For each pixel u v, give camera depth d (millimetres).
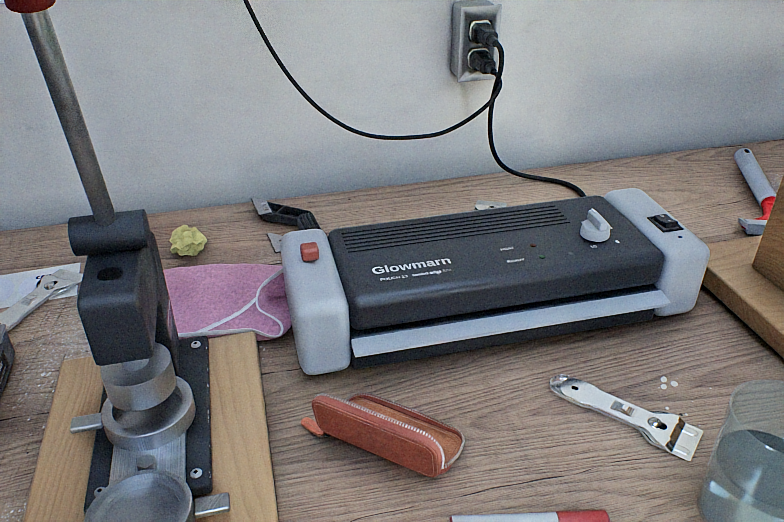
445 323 714
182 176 1015
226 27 916
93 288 513
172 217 1003
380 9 951
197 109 966
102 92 924
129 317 515
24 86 898
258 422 636
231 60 941
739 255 844
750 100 1184
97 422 599
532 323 716
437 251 740
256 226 980
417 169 1102
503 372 723
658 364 732
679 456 626
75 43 884
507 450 635
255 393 667
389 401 676
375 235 767
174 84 941
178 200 1034
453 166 1115
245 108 982
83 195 995
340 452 634
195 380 667
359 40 968
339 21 947
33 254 922
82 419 602
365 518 576
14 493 601
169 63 924
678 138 1192
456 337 698
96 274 528
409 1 955
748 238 876
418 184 1086
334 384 709
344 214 1007
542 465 620
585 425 660
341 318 671
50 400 694
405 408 669
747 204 1022
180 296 828
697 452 632
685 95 1147
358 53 977
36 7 407
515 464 622
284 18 928
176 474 542
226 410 649
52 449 611
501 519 556
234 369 696
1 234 966
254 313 799
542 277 710
